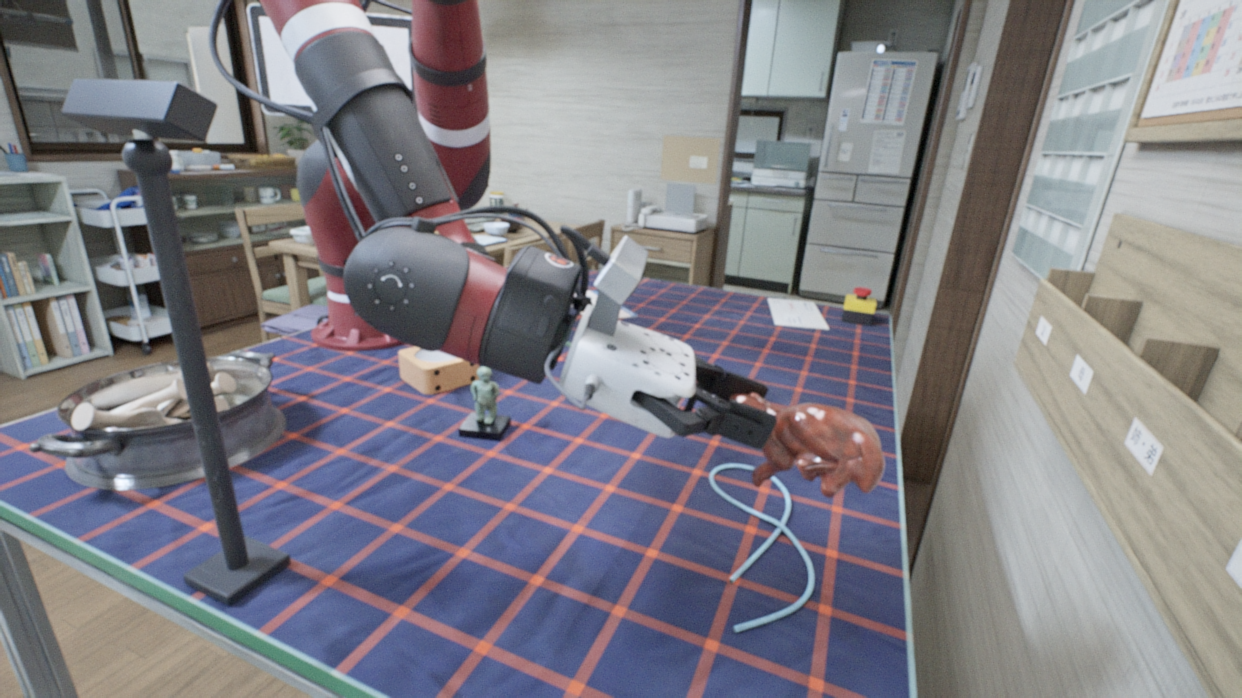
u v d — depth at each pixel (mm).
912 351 2465
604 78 3024
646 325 1288
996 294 1177
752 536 620
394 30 956
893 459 789
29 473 657
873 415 916
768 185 4659
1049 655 617
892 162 4205
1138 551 383
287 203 3635
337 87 556
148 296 3286
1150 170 610
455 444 766
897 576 573
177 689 1269
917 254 2684
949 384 2071
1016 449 860
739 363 1099
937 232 2429
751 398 489
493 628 488
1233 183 462
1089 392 506
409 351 946
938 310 2014
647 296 1521
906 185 4214
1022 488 801
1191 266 484
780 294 4832
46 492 627
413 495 656
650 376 437
